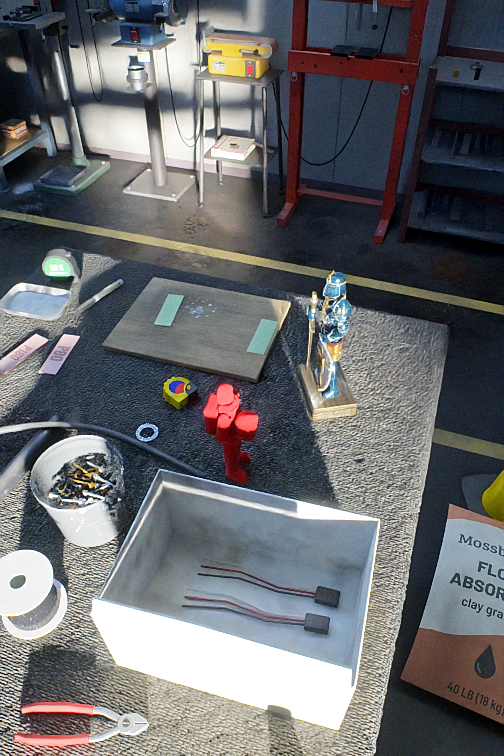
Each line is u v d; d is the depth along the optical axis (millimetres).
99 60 3567
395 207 3508
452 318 2727
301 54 2817
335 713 641
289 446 1006
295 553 826
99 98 3751
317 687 594
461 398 2351
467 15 2762
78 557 854
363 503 922
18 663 742
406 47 2954
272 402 1081
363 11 2905
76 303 1302
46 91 3843
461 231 3076
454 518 1861
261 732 686
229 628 775
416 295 2857
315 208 3494
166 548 860
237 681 652
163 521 822
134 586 750
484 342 2603
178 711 703
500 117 3030
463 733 1475
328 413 1038
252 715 700
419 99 3109
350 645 751
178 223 3364
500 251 3156
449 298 2840
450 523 1853
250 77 2987
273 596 807
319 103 3307
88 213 3457
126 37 3026
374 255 3118
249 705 709
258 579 819
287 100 3357
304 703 645
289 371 1142
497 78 2620
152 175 3769
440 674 1507
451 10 2714
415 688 1558
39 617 754
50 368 1141
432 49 2919
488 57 2815
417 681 1508
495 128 3031
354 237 3252
